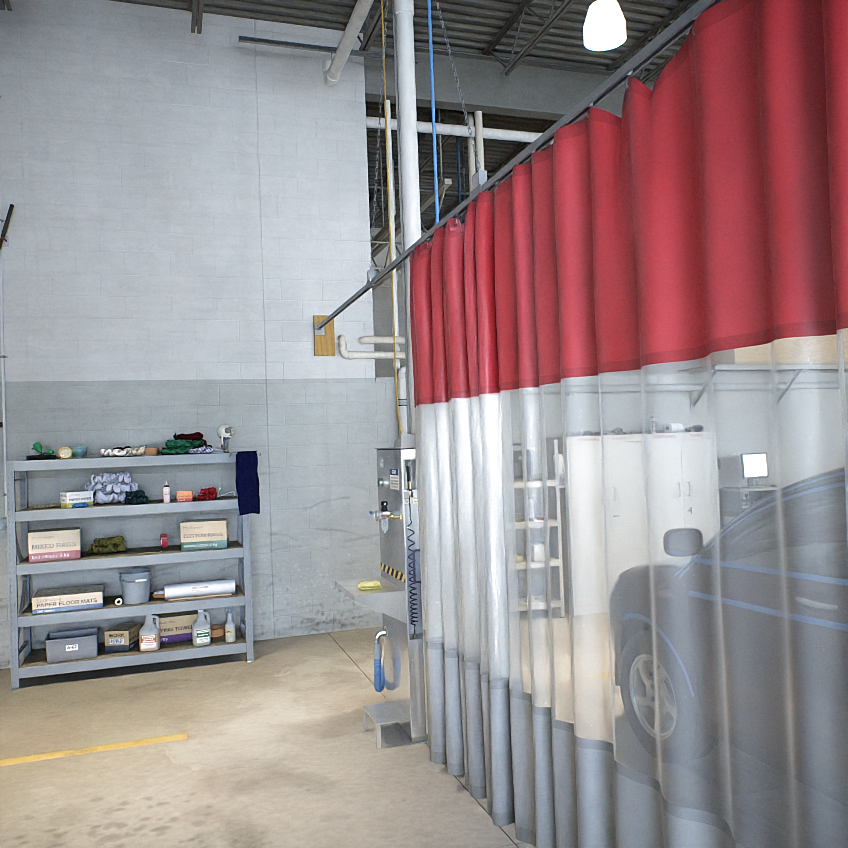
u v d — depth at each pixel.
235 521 7.499
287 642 7.398
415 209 5.156
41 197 7.077
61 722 5.407
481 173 3.700
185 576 7.341
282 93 7.791
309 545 7.710
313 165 7.861
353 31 6.545
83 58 7.229
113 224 7.258
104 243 7.227
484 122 10.448
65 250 7.123
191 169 7.493
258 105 7.712
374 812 3.910
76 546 6.502
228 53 7.640
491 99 8.626
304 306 7.780
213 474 7.452
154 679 6.352
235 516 7.501
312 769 4.460
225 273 7.555
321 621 7.719
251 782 4.317
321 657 6.826
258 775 4.406
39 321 7.035
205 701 5.744
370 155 11.489
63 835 3.793
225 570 7.454
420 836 3.654
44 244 7.070
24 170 7.041
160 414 7.324
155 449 6.922
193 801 4.109
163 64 7.448
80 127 7.200
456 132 8.798
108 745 4.946
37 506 6.763
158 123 7.414
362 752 4.680
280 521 7.631
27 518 6.298
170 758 4.698
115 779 4.424
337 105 7.961
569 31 8.236
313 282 7.817
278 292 7.706
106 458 6.497
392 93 8.273
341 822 3.819
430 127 8.687
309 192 7.839
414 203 5.155
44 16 7.140
